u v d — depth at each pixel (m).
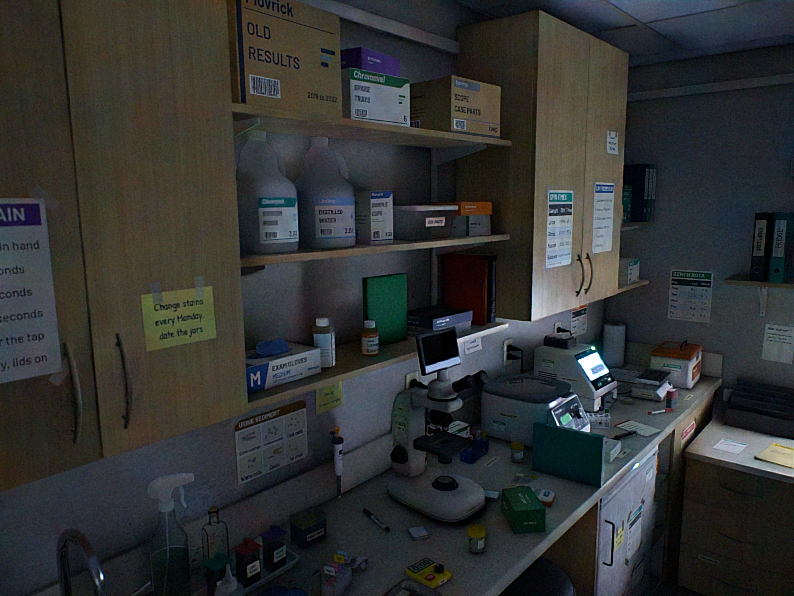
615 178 2.614
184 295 1.110
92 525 1.356
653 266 3.316
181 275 1.102
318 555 1.605
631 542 2.363
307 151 1.722
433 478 1.889
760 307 3.001
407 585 1.462
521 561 1.571
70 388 0.973
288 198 1.431
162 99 1.043
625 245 3.400
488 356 2.589
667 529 2.769
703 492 2.696
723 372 3.157
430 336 1.764
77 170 0.949
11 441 0.915
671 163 3.188
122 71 0.987
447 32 2.158
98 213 0.980
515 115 2.087
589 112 2.351
